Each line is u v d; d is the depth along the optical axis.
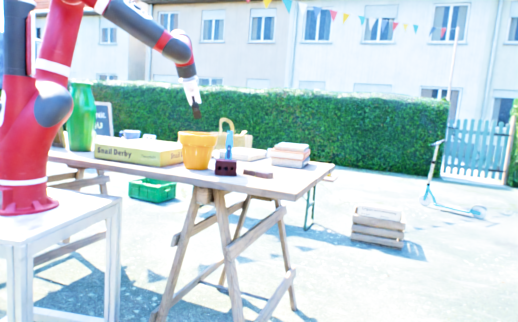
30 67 0.954
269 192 1.060
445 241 3.020
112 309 1.308
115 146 1.319
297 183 1.185
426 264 2.490
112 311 1.309
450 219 3.750
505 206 4.610
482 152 6.533
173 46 1.237
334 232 3.030
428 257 2.624
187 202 3.617
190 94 1.460
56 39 1.208
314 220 3.334
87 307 1.663
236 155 1.611
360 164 7.090
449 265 2.504
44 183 1.092
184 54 1.270
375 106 6.854
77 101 1.462
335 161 7.254
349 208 3.883
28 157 1.024
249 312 1.725
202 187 1.173
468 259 2.646
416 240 2.987
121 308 1.676
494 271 2.459
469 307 1.938
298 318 1.707
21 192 1.030
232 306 1.207
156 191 3.479
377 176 6.286
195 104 1.470
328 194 4.506
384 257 2.558
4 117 1.012
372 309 1.840
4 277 1.874
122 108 8.986
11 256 0.847
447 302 1.974
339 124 7.105
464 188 5.740
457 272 2.394
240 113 7.880
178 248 1.263
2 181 1.016
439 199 4.728
